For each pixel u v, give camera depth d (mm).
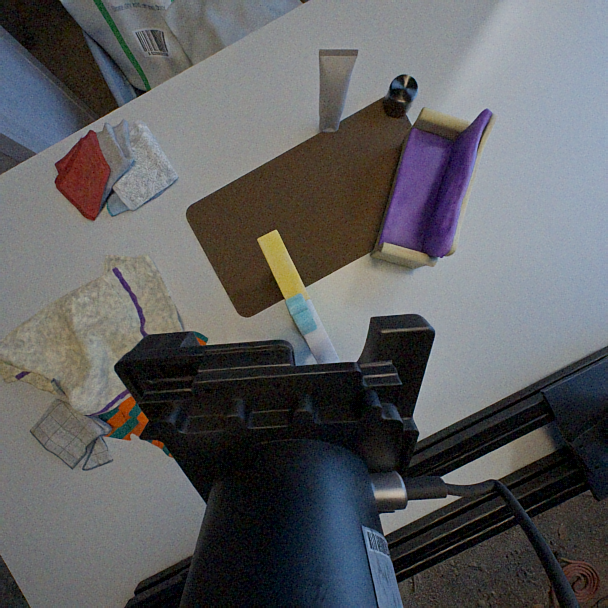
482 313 393
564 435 353
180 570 396
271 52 384
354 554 52
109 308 379
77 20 586
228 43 588
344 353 398
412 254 326
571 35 378
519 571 1134
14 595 1163
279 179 388
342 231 390
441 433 391
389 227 345
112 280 375
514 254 390
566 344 393
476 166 295
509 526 363
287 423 68
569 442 346
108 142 364
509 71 381
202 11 594
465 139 304
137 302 394
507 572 1135
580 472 359
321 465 65
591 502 1117
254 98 387
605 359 349
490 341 395
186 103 389
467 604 1143
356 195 387
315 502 57
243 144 390
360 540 55
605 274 389
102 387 366
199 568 54
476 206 388
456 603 1144
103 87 1084
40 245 399
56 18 1076
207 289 398
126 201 375
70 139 393
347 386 67
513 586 1137
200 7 597
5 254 400
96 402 361
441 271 392
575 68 380
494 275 391
